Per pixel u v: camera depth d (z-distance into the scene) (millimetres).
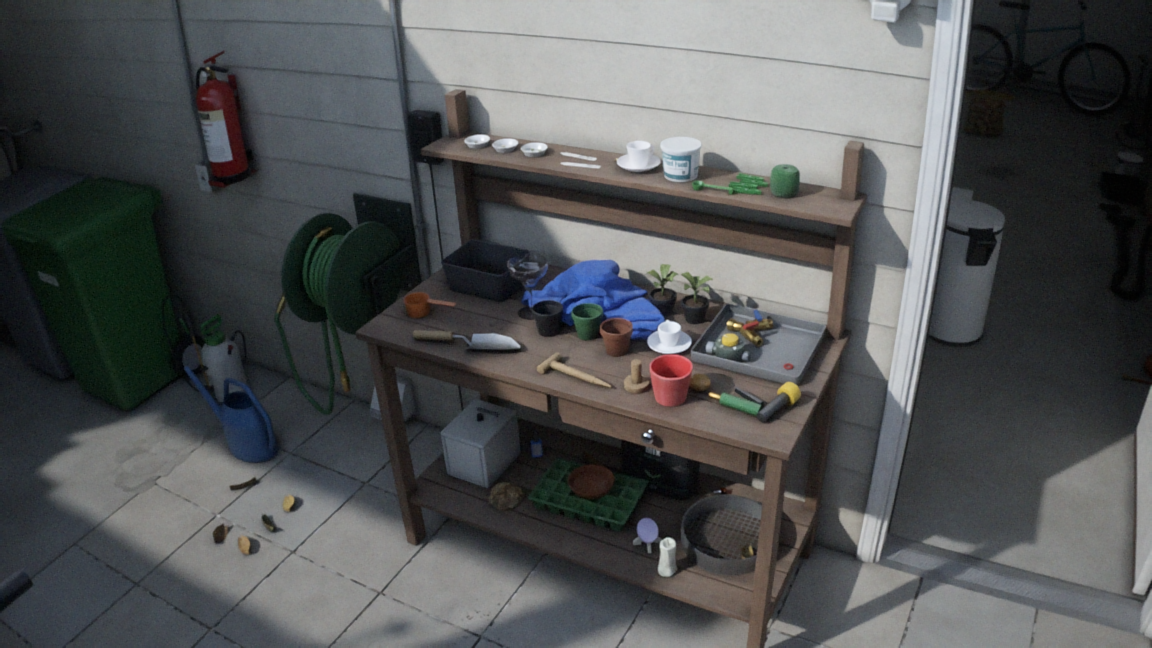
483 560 2978
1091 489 3089
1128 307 4187
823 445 2666
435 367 2559
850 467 2755
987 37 7378
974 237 3635
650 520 2732
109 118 3761
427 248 3179
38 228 3290
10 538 3064
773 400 2191
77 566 2950
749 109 2363
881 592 2764
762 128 2376
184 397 3854
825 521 2910
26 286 3666
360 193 3210
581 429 3239
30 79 3954
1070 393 3606
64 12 3580
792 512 2809
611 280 2643
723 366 2366
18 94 4077
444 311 2695
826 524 2913
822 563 2893
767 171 2425
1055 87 7276
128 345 3659
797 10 2174
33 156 4263
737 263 2611
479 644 2670
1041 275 4501
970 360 3860
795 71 2255
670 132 2512
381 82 2922
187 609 2792
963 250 3737
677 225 2595
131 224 3507
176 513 3199
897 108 2170
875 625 2651
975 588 2739
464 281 2747
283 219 3486
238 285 3844
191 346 3935
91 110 3806
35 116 4075
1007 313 4188
